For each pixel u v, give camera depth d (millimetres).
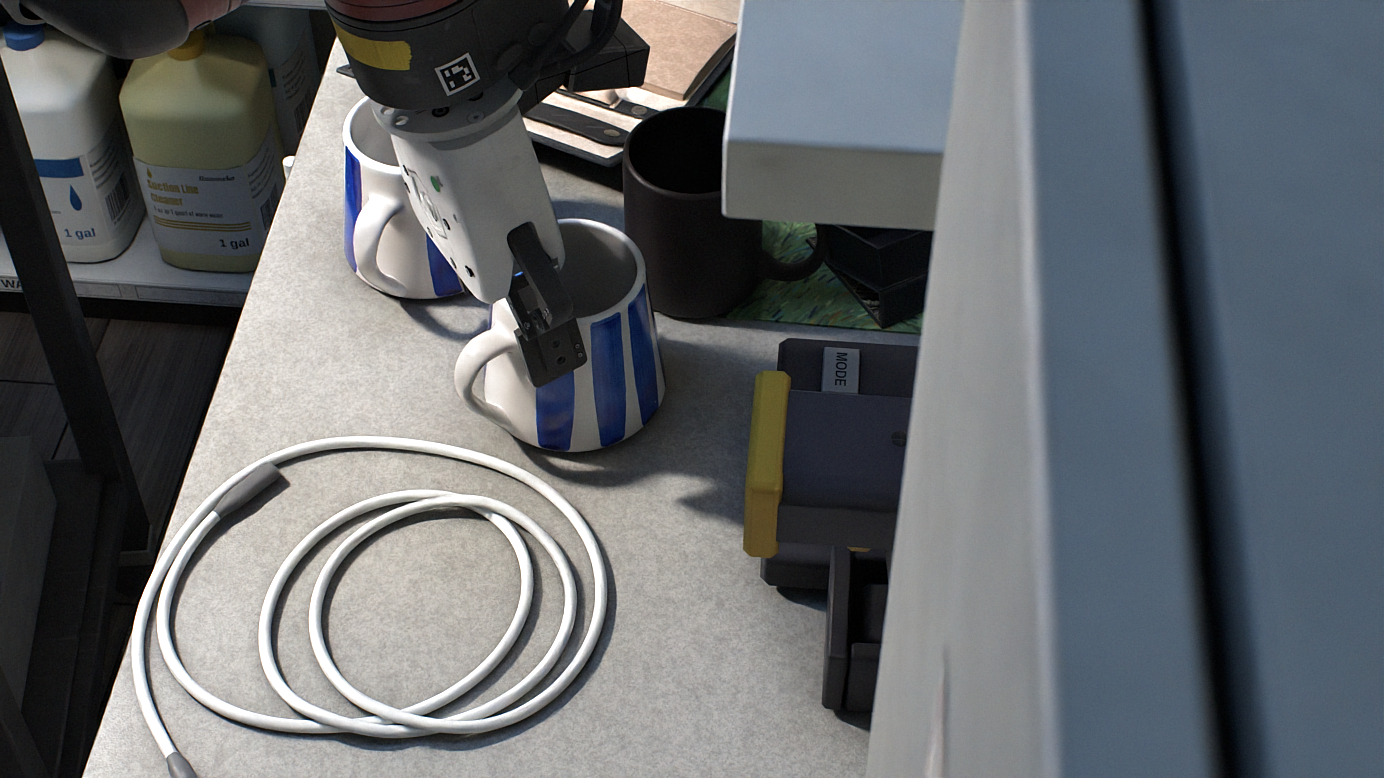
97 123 2214
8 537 1777
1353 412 142
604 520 1052
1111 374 146
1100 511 137
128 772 948
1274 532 135
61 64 2175
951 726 189
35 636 1826
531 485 1064
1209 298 152
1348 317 149
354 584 1024
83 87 2176
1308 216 156
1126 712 126
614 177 1237
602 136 1218
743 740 960
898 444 865
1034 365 148
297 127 2396
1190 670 128
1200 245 156
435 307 1160
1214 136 163
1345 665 127
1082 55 171
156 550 2089
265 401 1110
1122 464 140
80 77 2180
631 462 1080
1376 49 170
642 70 967
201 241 2281
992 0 201
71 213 2268
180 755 946
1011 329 158
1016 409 150
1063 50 172
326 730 959
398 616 1010
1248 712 128
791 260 1184
